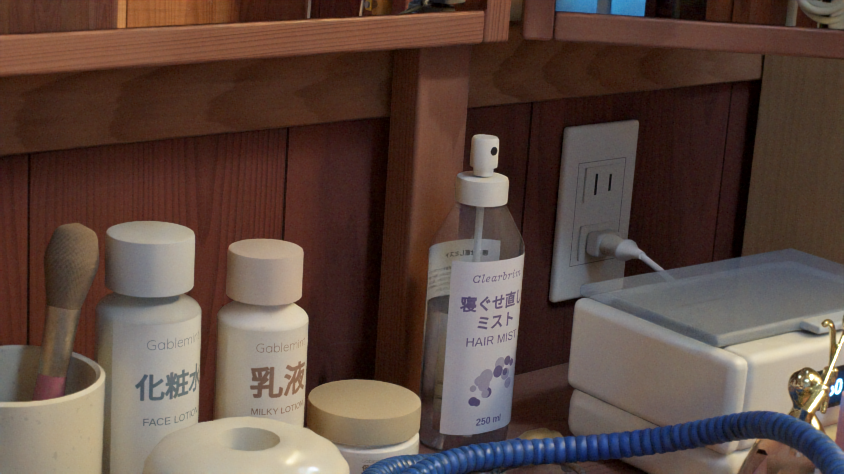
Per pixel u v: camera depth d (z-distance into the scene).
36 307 0.884
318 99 0.962
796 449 0.817
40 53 0.780
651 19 0.979
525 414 1.052
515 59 1.059
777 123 1.220
